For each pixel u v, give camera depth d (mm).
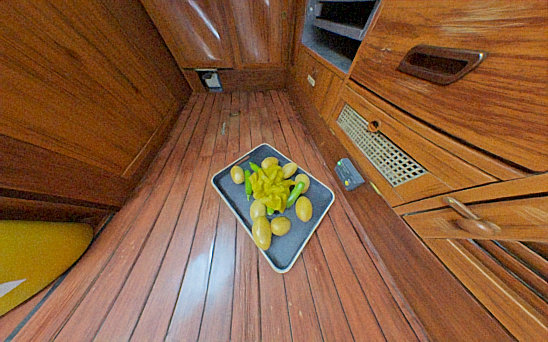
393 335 323
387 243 368
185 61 947
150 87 699
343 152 488
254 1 796
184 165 617
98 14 563
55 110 401
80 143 426
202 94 1107
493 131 199
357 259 396
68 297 367
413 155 276
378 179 358
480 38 205
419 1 260
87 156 433
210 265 384
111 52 564
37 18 425
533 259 200
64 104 417
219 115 906
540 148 179
